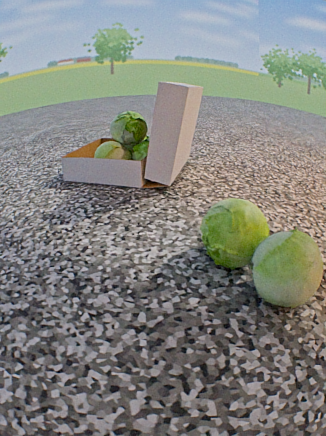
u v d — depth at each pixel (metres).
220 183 0.995
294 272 0.376
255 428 0.259
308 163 1.370
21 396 0.288
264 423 0.264
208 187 0.957
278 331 0.413
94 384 0.331
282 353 0.371
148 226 0.719
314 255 0.382
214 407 0.299
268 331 0.416
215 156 1.323
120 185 0.956
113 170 0.931
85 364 0.361
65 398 0.302
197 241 0.660
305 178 1.119
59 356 0.368
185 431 0.267
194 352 0.389
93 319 0.444
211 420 0.281
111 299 0.489
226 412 0.290
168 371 0.358
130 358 0.378
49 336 0.401
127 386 0.332
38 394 0.298
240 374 0.346
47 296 0.484
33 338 0.392
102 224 0.726
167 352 0.389
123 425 0.274
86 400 0.304
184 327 0.434
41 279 0.526
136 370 0.358
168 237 0.674
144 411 0.296
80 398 0.306
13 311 0.439
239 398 0.309
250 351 0.383
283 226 0.727
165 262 0.589
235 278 0.541
